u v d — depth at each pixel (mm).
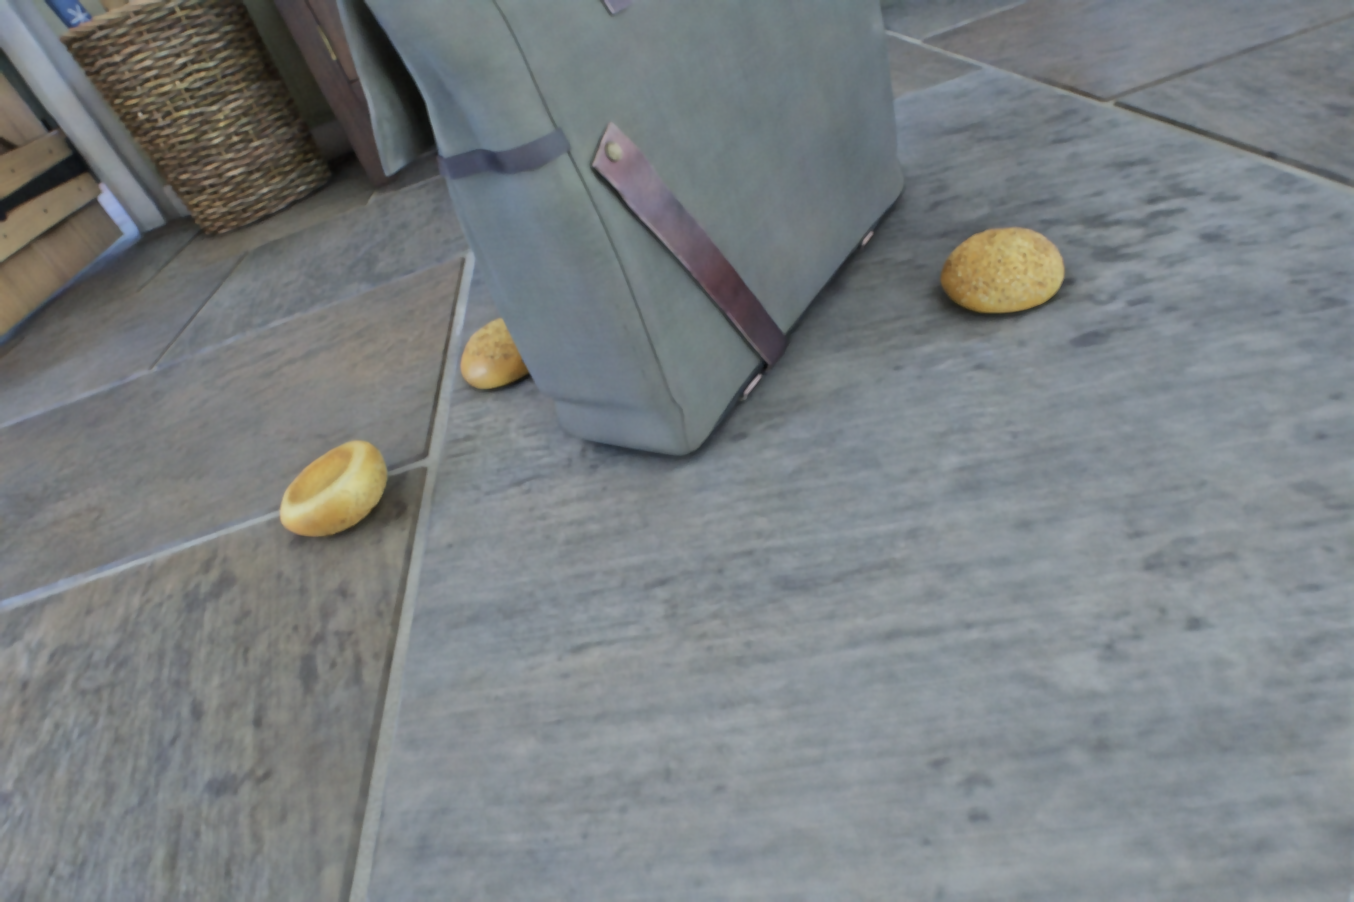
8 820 392
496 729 345
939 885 243
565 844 292
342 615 440
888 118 588
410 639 407
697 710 321
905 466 395
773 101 456
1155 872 228
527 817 306
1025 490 359
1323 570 284
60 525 648
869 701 300
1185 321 415
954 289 478
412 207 1114
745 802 284
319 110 1602
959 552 343
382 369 694
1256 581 289
